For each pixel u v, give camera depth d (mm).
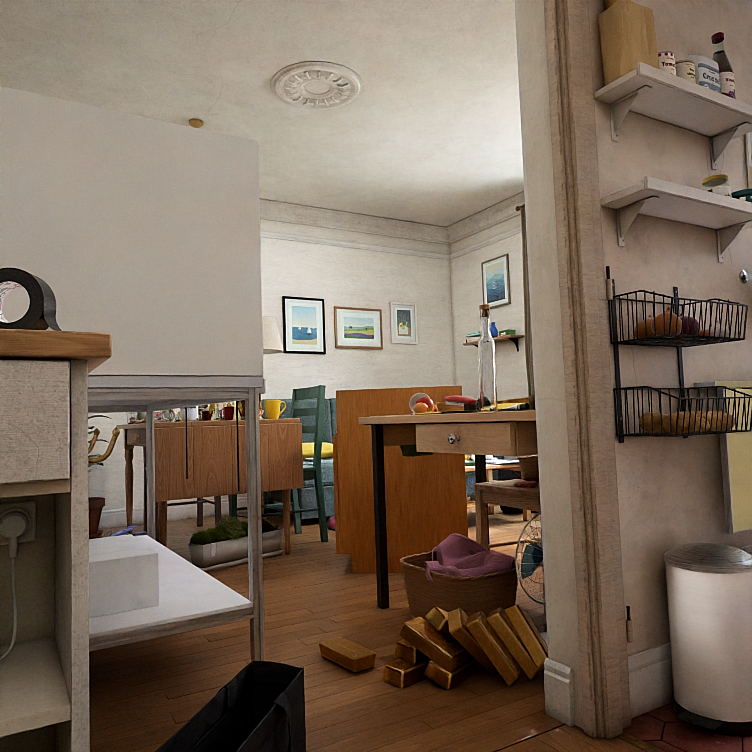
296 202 5423
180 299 1709
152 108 3735
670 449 1666
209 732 694
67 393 755
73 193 1587
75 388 776
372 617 2319
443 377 6275
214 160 1789
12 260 1505
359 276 5873
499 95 3724
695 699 1443
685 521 1676
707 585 1431
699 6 1893
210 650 2039
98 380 1591
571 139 1498
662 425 1520
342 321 5731
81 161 1603
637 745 1368
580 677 1457
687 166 1801
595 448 1446
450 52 3267
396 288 6071
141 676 1845
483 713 1543
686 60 1675
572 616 1478
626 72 1545
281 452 3409
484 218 5885
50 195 1559
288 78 3443
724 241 1835
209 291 1753
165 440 3108
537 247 1580
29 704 756
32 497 1003
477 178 5018
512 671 1691
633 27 1560
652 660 1548
